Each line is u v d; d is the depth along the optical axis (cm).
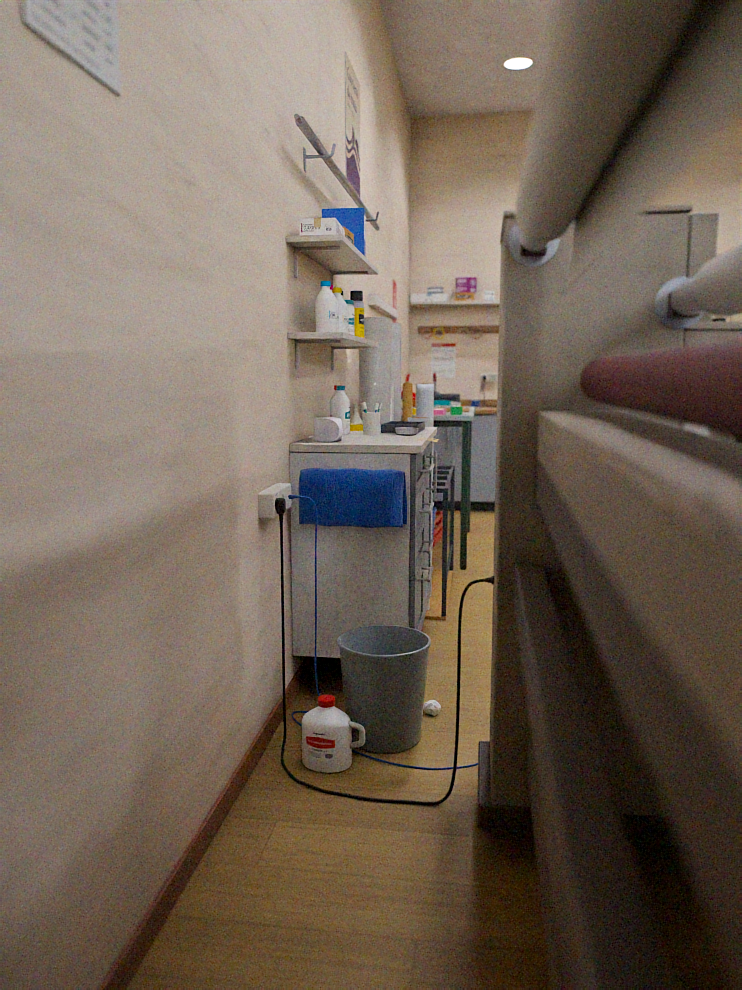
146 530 154.8
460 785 219.7
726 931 37.1
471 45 526.8
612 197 92.2
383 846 191.4
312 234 260.0
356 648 255.3
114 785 143.2
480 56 545.1
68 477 125.1
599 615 77.9
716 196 646.6
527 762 180.5
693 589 44.0
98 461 134.8
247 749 226.3
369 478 258.7
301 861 185.6
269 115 236.0
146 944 155.8
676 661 47.5
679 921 165.0
